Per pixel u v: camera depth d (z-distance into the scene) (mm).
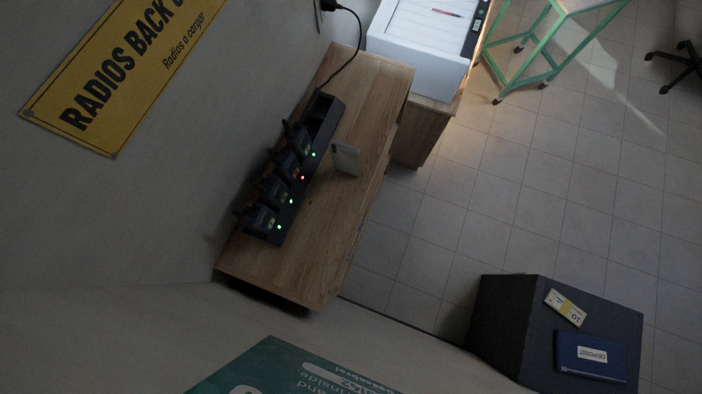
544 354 1082
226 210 678
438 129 1367
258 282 697
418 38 1062
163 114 416
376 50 1087
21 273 314
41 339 252
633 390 1045
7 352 221
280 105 750
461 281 1694
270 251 719
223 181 623
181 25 389
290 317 692
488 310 1466
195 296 555
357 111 844
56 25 268
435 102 1225
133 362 272
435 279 1698
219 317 491
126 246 437
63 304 327
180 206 520
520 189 1870
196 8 402
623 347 1069
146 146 408
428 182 1886
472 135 1992
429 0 1120
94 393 215
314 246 723
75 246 361
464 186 1877
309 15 727
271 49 619
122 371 253
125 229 424
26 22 249
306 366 422
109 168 367
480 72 2155
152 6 343
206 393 264
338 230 736
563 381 1054
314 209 753
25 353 228
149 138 408
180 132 458
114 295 408
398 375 572
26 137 277
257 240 728
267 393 306
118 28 317
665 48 2223
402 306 1652
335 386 393
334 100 802
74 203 341
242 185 709
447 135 1992
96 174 354
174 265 565
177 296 513
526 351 1085
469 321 1628
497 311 1375
